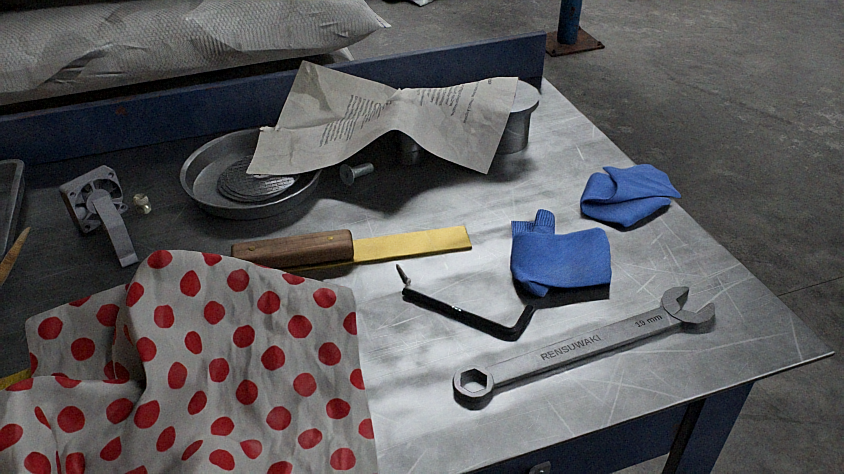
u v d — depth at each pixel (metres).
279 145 0.738
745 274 0.593
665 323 0.541
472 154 0.714
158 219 0.667
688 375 0.508
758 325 0.546
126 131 0.755
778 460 1.387
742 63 2.806
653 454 0.619
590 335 0.532
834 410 1.479
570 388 0.501
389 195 0.692
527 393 0.498
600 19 3.189
